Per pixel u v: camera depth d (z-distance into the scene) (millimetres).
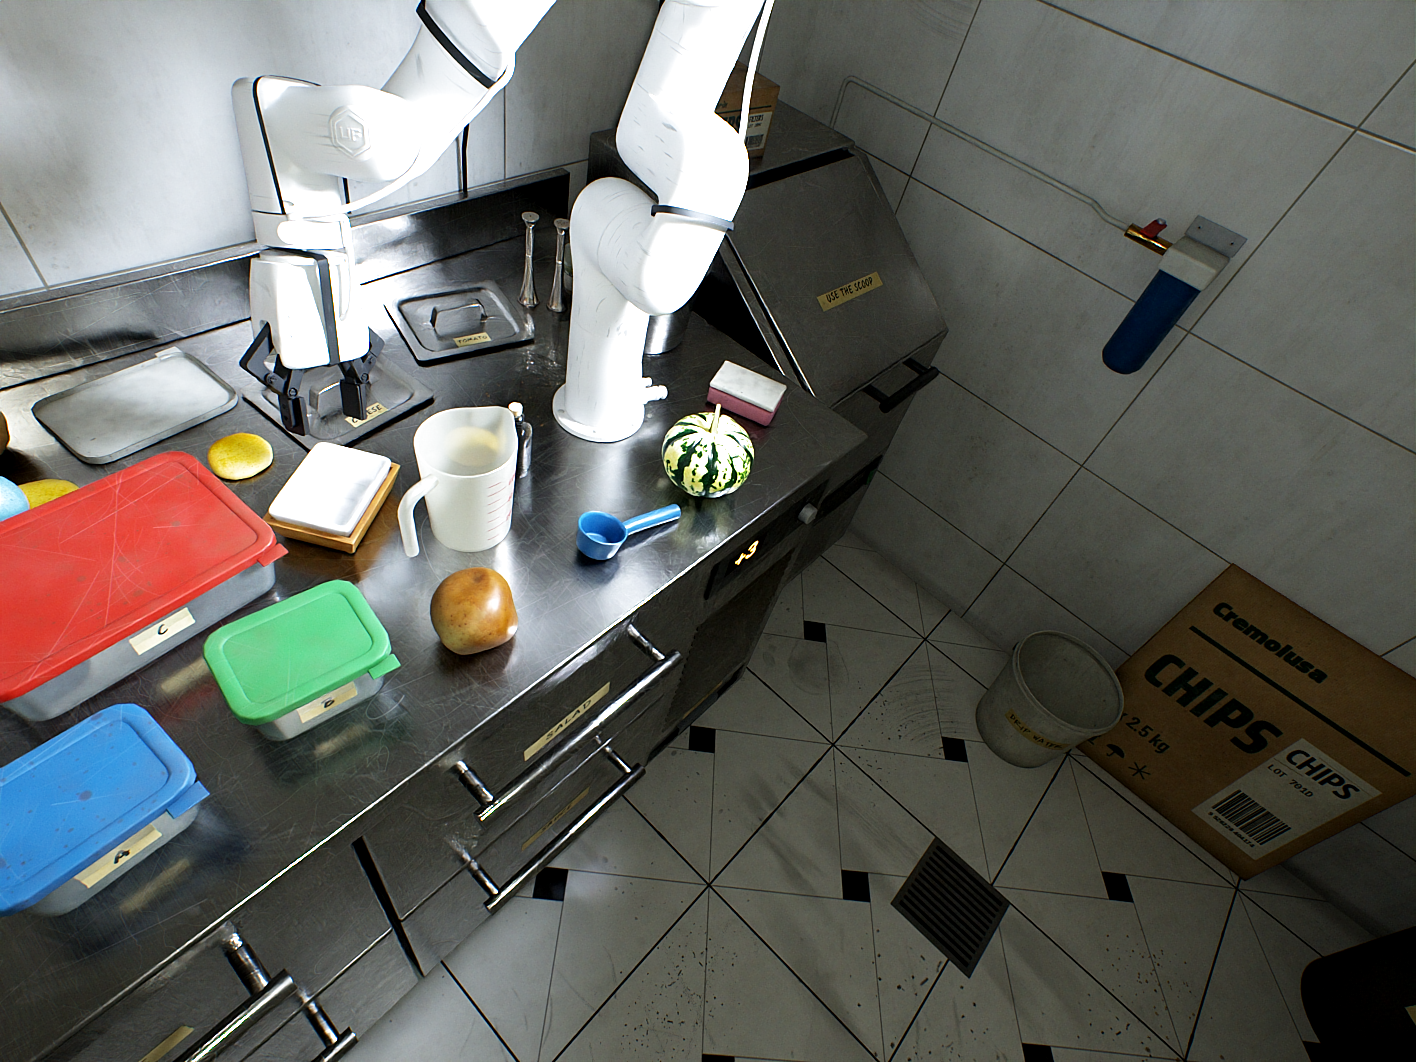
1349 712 1499
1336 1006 1532
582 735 835
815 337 1308
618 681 991
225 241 972
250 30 855
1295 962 1661
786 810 1647
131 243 896
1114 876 1701
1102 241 1417
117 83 800
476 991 1317
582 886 1463
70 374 891
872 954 1489
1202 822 1768
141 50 798
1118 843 1757
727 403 1081
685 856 1540
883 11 1480
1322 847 1716
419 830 793
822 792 1691
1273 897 1750
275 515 766
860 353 1371
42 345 858
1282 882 1780
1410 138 1101
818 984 1435
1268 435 1389
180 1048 688
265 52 878
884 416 1614
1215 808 1736
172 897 579
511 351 1083
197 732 660
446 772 751
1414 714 1437
